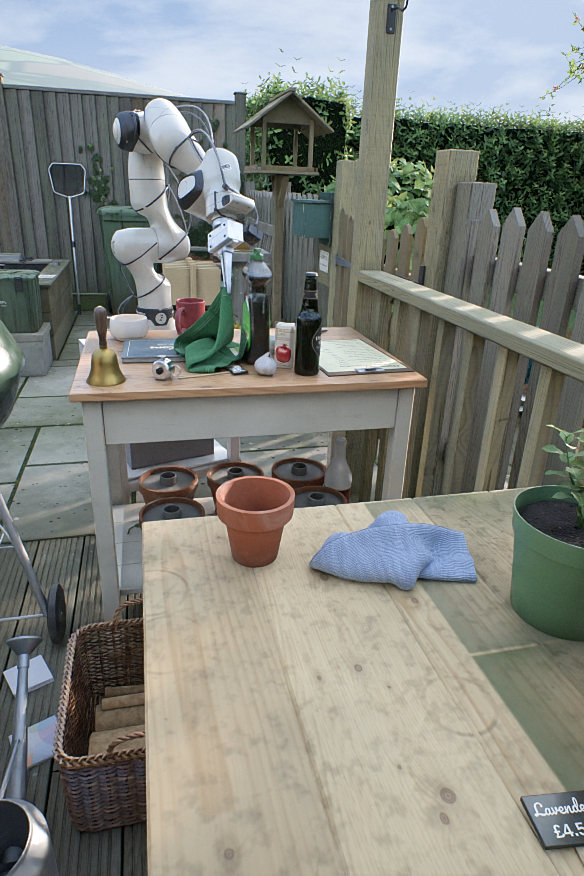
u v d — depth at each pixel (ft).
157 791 1.394
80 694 4.189
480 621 1.994
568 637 1.918
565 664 1.825
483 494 2.839
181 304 5.404
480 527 2.558
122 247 5.932
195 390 4.146
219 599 2.048
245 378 4.405
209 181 4.641
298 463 6.076
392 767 1.476
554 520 1.975
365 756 1.502
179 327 5.356
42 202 16.589
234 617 1.966
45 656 4.936
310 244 11.365
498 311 5.467
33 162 16.143
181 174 17.080
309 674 1.748
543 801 1.383
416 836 1.320
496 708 1.658
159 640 1.854
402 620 1.984
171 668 1.749
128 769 3.444
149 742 1.515
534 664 1.820
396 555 2.148
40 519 6.887
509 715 1.638
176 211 17.487
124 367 4.547
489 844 1.310
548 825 1.330
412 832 1.328
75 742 3.837
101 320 4.025
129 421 4.206
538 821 1.338
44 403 10.425
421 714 1.629
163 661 1.773
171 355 4.743
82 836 3.599
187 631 1.896
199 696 1.657
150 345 5.008
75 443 8.901
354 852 1.283
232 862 1.255
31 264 15.597
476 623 1.984
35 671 4.728
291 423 4.519
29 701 4.500
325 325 10.722
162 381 4.263
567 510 2.040
